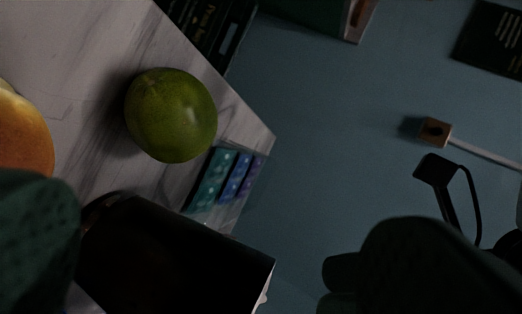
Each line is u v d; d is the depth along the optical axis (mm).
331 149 981
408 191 914
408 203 909
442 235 53
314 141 997
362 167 952
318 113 1007
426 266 53
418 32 972
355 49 1009
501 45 906
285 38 1070
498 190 863
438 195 212
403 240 59
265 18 1098
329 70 1019
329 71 1018
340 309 191
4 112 79
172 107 136
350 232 933
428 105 935
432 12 971
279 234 980
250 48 1094
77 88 130
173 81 139
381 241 67
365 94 982
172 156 154
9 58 100
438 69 943
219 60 824
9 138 79
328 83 1013
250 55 1090
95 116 146
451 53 942
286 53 1061
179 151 151
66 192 52
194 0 816
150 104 134
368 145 958
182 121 141
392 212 915
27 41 103
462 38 933
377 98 972
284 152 1013
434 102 933
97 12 122
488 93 903
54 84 119
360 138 966
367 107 975
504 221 849
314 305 884
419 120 935
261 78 1068
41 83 114
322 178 974
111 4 127
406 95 953
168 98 136
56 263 51
